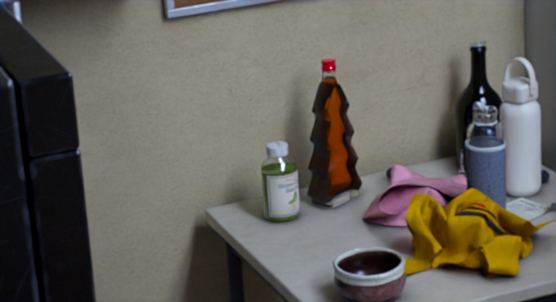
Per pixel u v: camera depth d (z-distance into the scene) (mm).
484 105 2870
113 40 2979
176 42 3027
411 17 3196
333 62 3016
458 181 3089
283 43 3109
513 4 3274
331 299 2711
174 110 3066
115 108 3020
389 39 3192
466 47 3263
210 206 3154
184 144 3094
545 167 3211
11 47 919
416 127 3274
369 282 2640
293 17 3101
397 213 2956
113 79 3002
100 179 3051
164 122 3065
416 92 3250
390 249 2887
